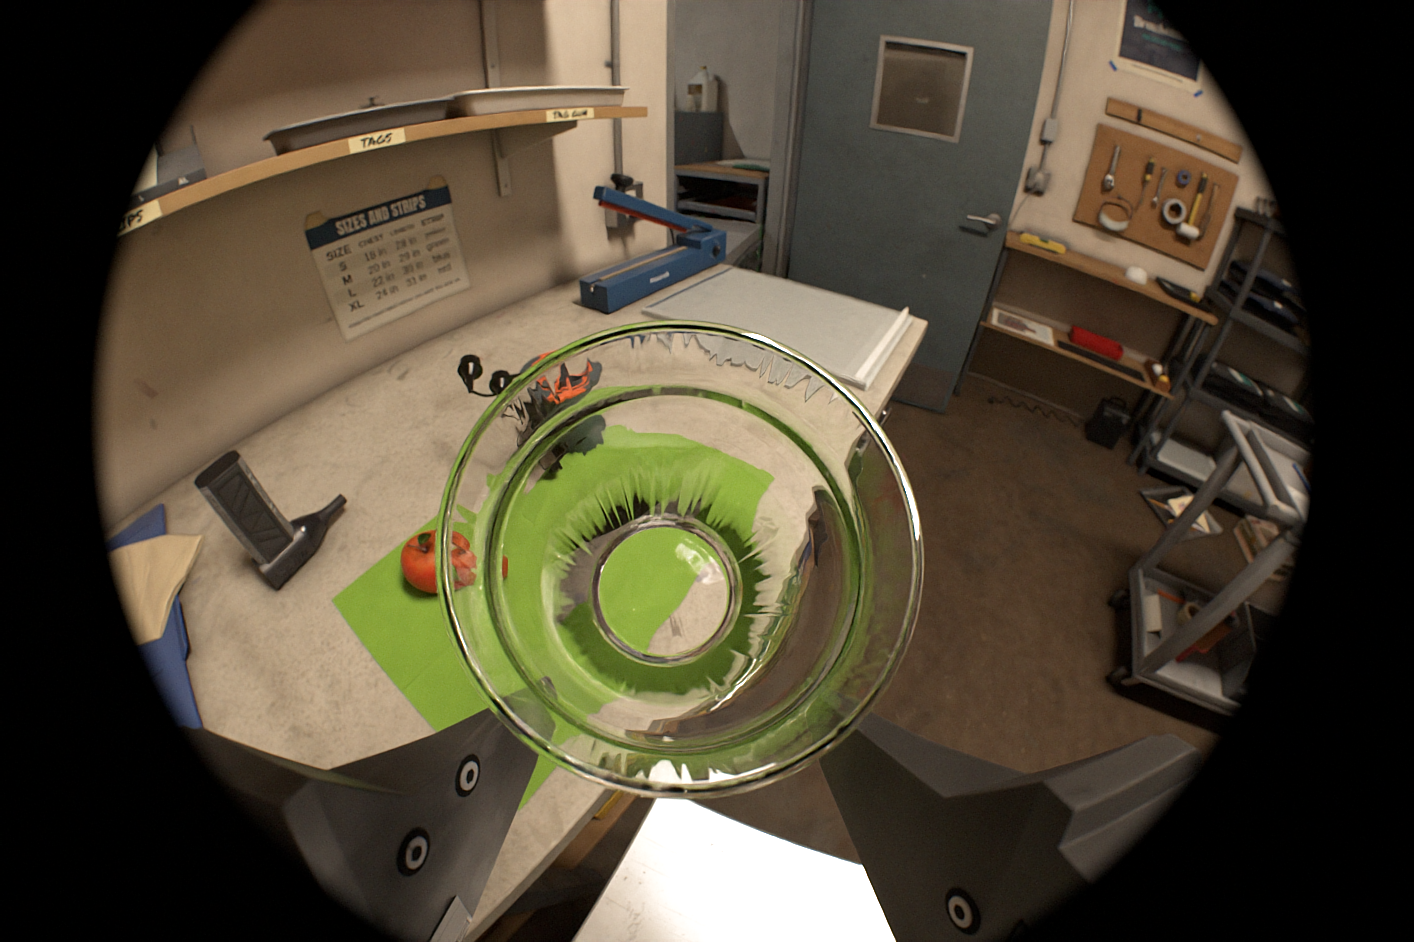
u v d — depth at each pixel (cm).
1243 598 63.0
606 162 102.2
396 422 61.0
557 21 73.7
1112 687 101.1
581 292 92.4
